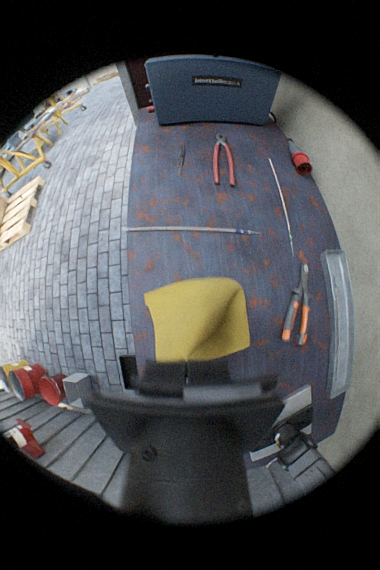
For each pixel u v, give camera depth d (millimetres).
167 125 435
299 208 375
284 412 301
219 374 93
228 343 341
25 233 1292
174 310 307
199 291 306
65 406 1092
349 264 377
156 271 370
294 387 324
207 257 369
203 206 384
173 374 93
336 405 302
